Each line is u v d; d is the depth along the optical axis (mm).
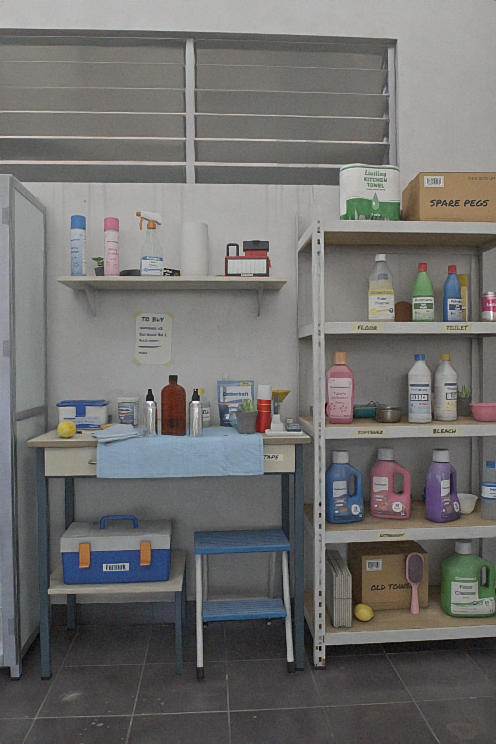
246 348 2347
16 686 1858
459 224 1979
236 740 1589
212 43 2351
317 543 1956
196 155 2403
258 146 2378
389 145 2396
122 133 2401
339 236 2181
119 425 2061
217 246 2335
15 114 2296
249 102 2399
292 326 2359
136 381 2319
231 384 2269
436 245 2355
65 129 2371
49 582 1920
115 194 2305
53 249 2291
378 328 1964
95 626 2298
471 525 2007
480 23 2399
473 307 2393
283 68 2364
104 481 2315
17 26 2272
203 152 2395
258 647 2124
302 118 2372
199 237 2180
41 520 1893
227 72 2371
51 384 2297
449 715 1690
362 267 2376
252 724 1662
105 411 2173
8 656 1867
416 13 2380
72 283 2115
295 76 2399
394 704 1752
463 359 2409
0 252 1852
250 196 2342
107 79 2376
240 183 2435
